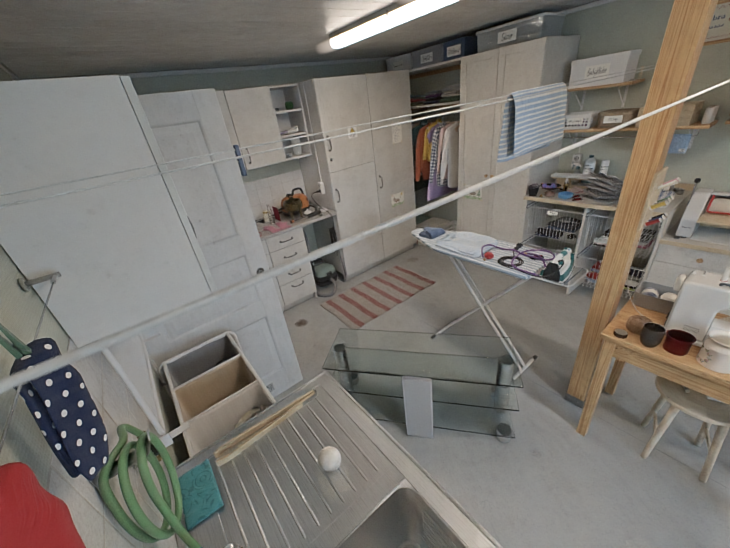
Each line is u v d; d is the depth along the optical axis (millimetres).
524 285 3222
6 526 247
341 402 1164
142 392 1062
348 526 820
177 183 1565
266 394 1403
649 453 1660
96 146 691
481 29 2949
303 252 3237
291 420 1131
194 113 1515
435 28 2558
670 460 1659
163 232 819
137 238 788
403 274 3746
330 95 2892
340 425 1083
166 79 2616
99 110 677
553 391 2105
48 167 657
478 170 3225
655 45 2348
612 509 1510
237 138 2767
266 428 1091
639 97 2517
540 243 3429
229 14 1479
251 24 1685
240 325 2010
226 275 1859
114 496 553
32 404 394
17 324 570
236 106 2676
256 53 2445
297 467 979
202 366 1803
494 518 1539
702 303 1291
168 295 873
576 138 2774
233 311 1960
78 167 684
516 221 3109
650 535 1412
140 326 109
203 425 1365
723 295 1234
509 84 2691
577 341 2463
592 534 1440
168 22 1464
